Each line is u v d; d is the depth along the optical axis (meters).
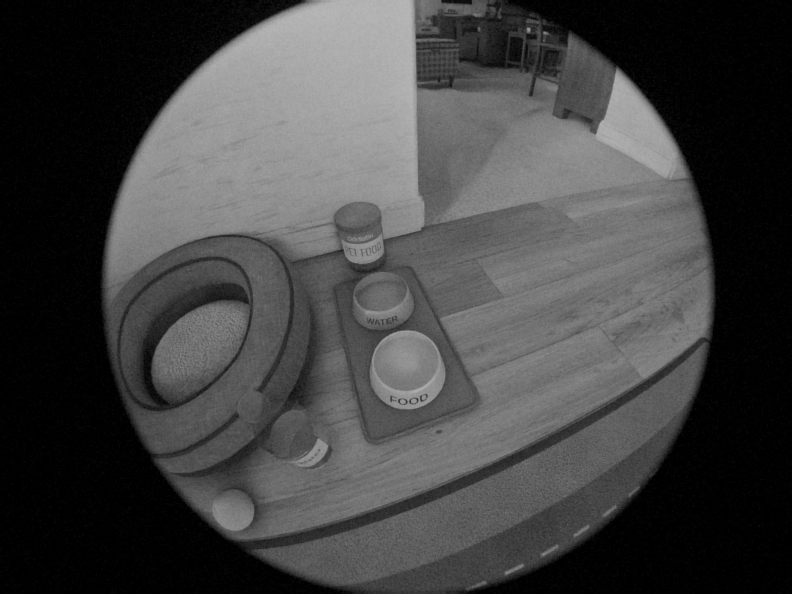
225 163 0.536
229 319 0.529
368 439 0.439
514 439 0.436
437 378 0.470
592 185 1.019
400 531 0.352
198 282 0.566
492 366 0.529
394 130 0.613
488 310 0.622
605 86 1.276
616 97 1.190
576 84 1.457
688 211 0.908
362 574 0.312
